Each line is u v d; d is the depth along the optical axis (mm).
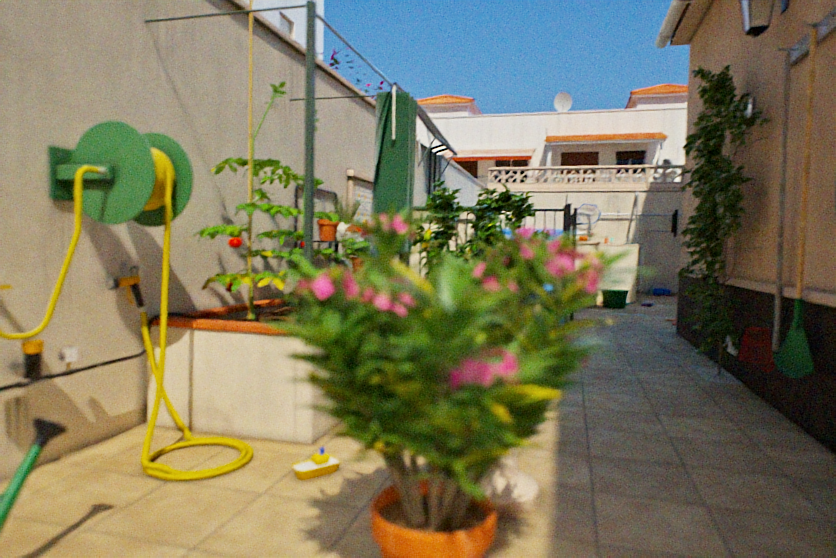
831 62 2327
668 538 1506
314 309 1038
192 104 2595
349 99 4408
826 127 2352
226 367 2231
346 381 1007
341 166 4299
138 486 1757
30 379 1758
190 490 1736
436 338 872
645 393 3044
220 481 1806
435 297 865
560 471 1947
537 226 10943
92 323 2088
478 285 1167
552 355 1059
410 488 1193
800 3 2671
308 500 1685
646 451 2159
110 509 1603
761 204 3119
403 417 1057
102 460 1958
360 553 1401
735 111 3071
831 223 2278
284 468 1922
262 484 1790
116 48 2154
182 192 2030
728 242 3739
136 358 2308
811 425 2379
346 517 1585
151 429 1917
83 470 1870
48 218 1897
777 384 2774
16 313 1798
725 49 3978
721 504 1717
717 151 3534
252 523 1540
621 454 2122
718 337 3498
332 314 1036
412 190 3191
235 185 2948
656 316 6696
